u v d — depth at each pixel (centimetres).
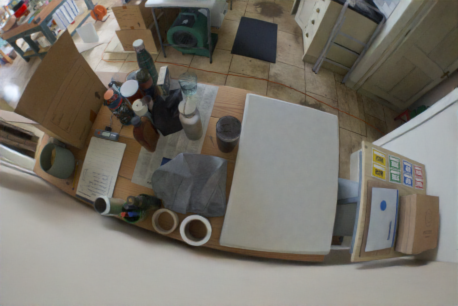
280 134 76.9
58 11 143.4
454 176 41.2
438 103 55.2
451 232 34.5
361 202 60.5
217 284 35.6
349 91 183.5
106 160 75.3
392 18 88.6
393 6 82.0
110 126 81.0
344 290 32.8
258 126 77.8
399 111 172.6
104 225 55.7
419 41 81.0
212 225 69.2
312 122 79.0
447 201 43.0
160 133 80.0
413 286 22.8
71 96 61.4
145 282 27.3
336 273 50.1
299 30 212.6
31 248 17.3
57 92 52.8
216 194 71.1
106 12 215.8
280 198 69.2
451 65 70.7
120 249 39.7
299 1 183.6
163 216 69.8
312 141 76.3
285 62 191.4
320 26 141.3
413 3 58.6
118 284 22.6
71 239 30.7
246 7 225.7
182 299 25.0
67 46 47.9
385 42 108.4
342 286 36.0
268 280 42.9
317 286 38.0
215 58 190.3
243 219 66.8
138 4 121.9
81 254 26.6
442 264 29.8
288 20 219.0
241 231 65.5
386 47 112.3
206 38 183.5
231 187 70.5
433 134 60.6
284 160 73.6
